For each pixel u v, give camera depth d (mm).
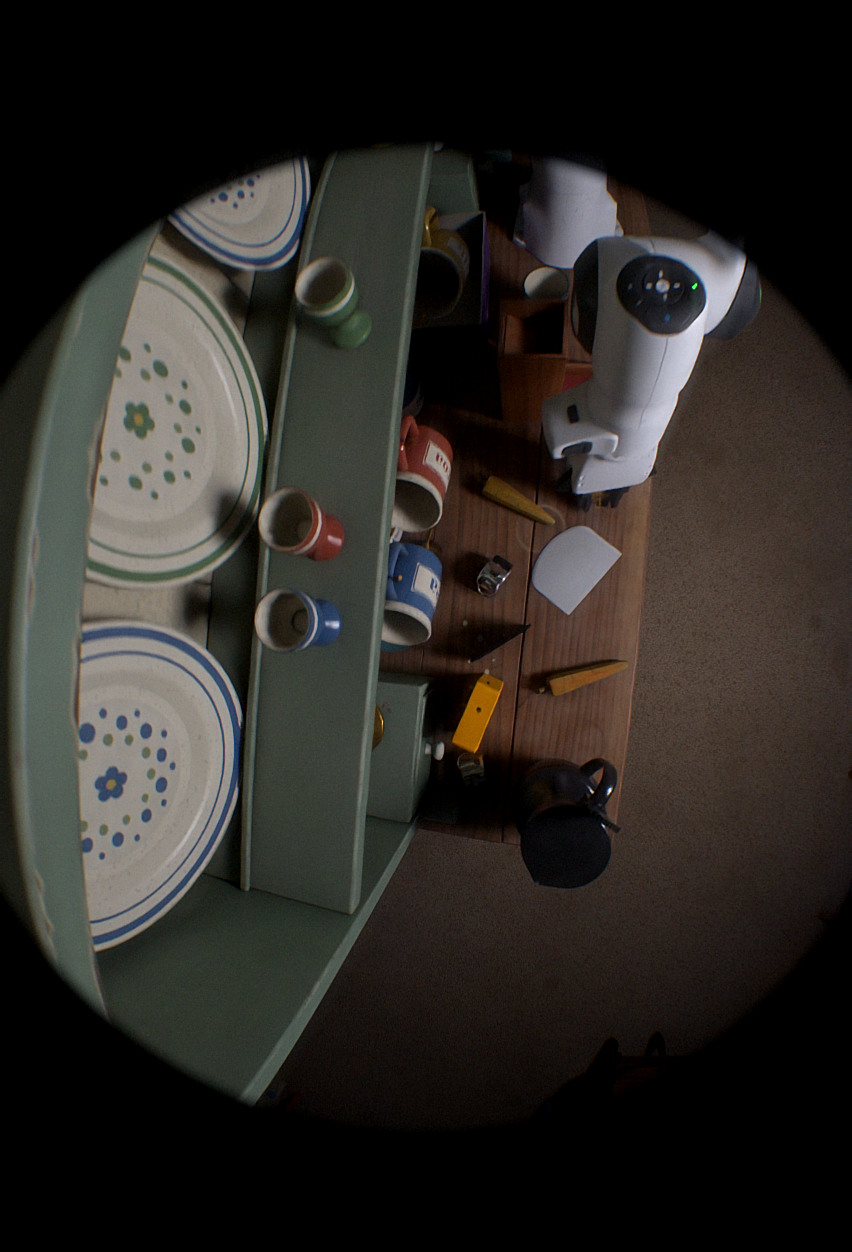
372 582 370
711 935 1389
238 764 395
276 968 304
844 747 1292
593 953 1480
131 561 281
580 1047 1486
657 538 1425
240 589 397
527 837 469
